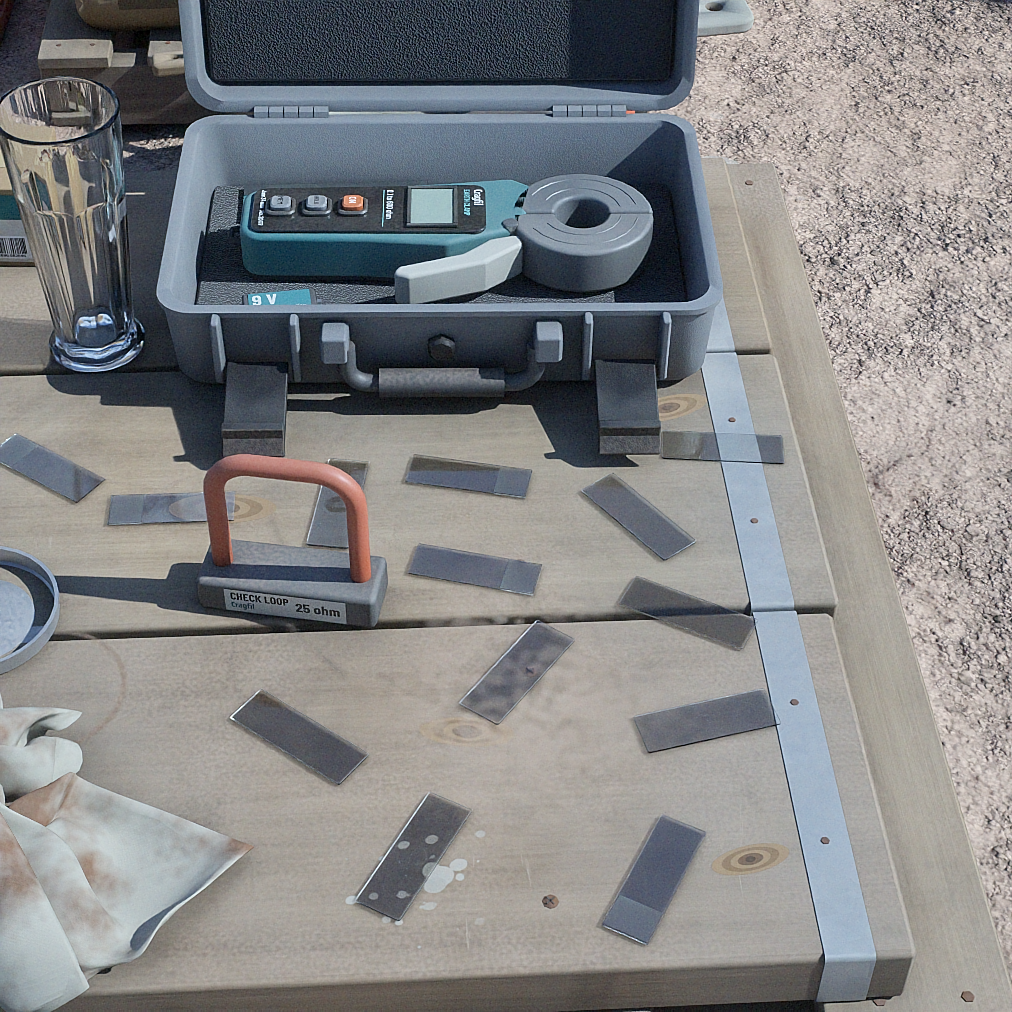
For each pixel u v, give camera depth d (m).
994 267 2.230
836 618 1.121
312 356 1.183
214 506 1.025
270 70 1.315
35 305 1.267
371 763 0.988
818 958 0.907
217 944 0.907
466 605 1.071
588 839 0.954
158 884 0.929
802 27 2.634
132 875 0.933
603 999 0.917
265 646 1.046
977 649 1.788
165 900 0.922
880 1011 0.929
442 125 1.311
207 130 1.305
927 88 2.520
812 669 1.039
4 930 0.874
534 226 1.237
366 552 1.035
